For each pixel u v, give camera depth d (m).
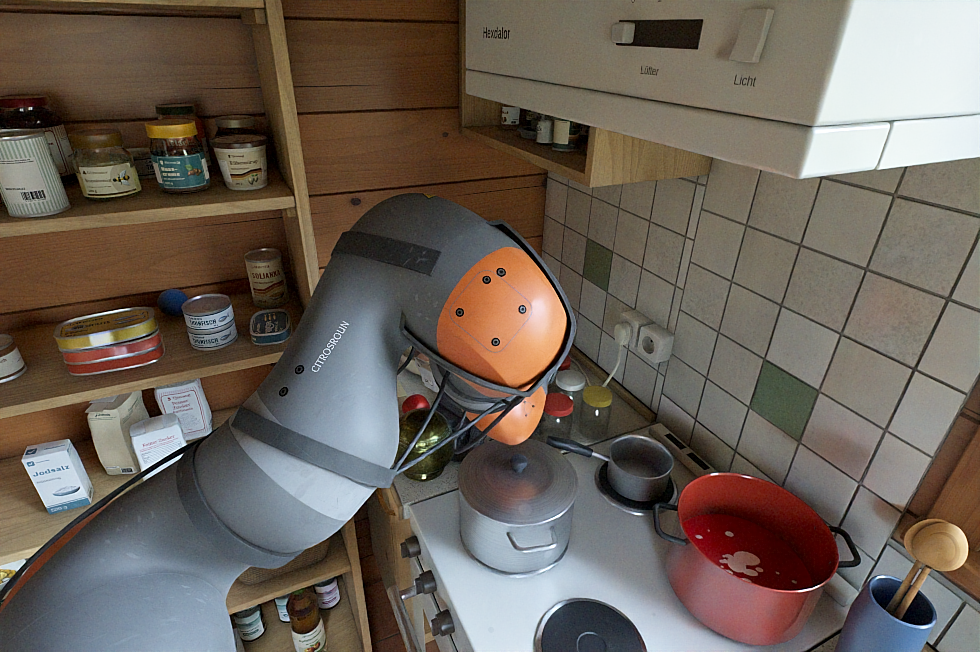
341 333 0.452
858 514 0.832
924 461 0.732
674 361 1.139
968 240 0.641
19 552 0.976
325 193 1.227
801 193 0.816
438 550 0.924
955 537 0.599
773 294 0.893
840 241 0.777
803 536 0.858
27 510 1.058
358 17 1.100
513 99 0.602
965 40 0.330
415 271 0.450
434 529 0.962
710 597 0.777
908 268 0.704
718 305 1.003
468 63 0.686
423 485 1.054
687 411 1.132
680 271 1.073
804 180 0.808
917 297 0.701
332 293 0.465
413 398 1.208
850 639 0.706
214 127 1.077
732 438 1.034
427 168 1.303
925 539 0.620
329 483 0.422
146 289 1.156
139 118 1.020
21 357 0.947
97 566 0.419
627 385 1.304
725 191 0.940
